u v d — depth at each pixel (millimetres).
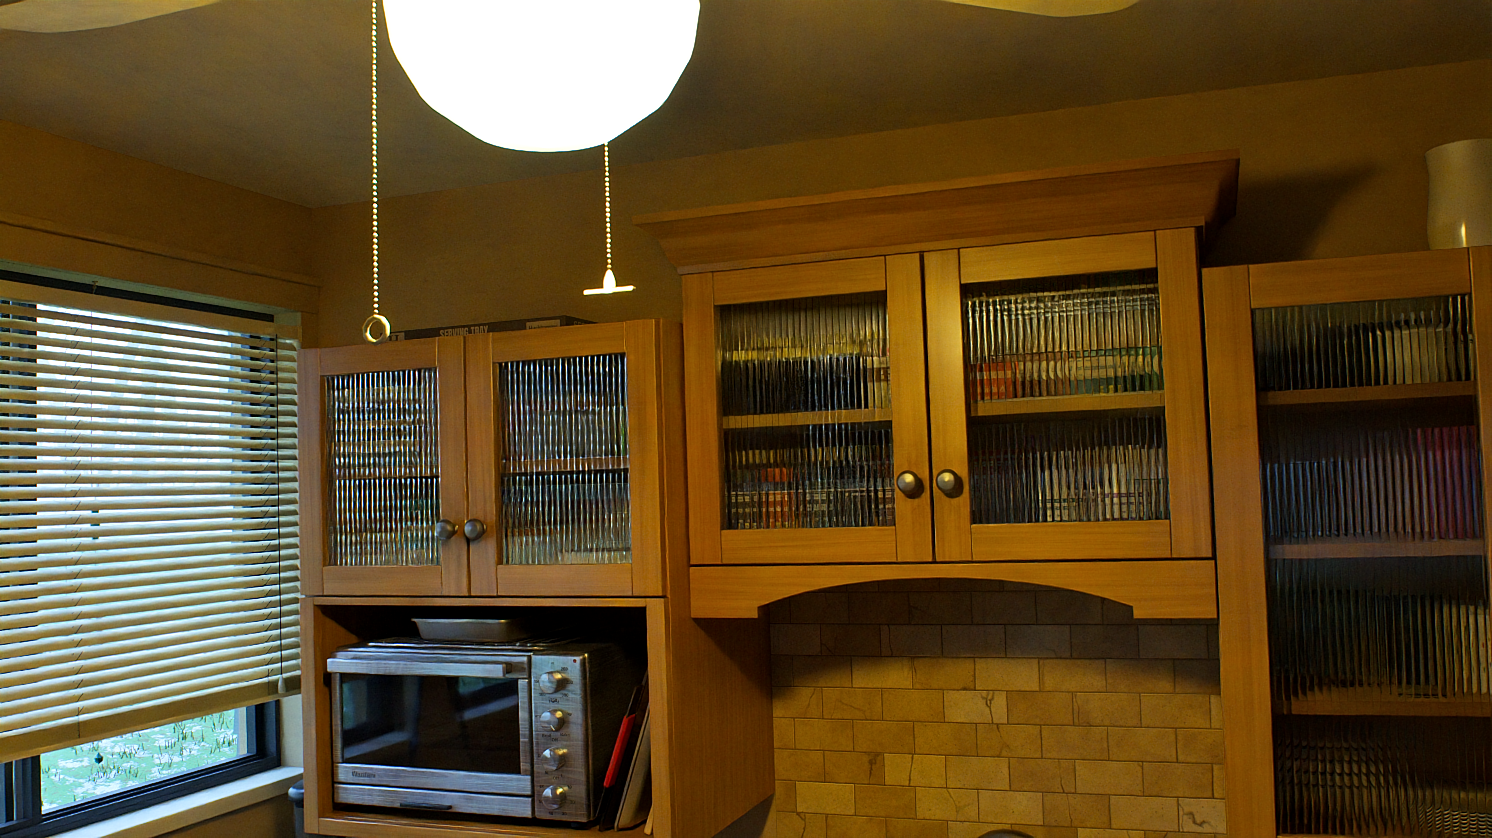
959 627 2059
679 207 2273
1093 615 1986
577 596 1840
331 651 2028
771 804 2164
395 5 849
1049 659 2007
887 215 1766
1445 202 1697
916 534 1741
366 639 2114
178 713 2135
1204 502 1612
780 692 2159
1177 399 1630
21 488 1885
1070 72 1858
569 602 1822
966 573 1717
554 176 2364
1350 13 1636
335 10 1524
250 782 2324
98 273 2022
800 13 1594
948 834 2050
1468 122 1835
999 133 2078
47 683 1907
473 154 2202
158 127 1964
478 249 2415
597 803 1855
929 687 2071
